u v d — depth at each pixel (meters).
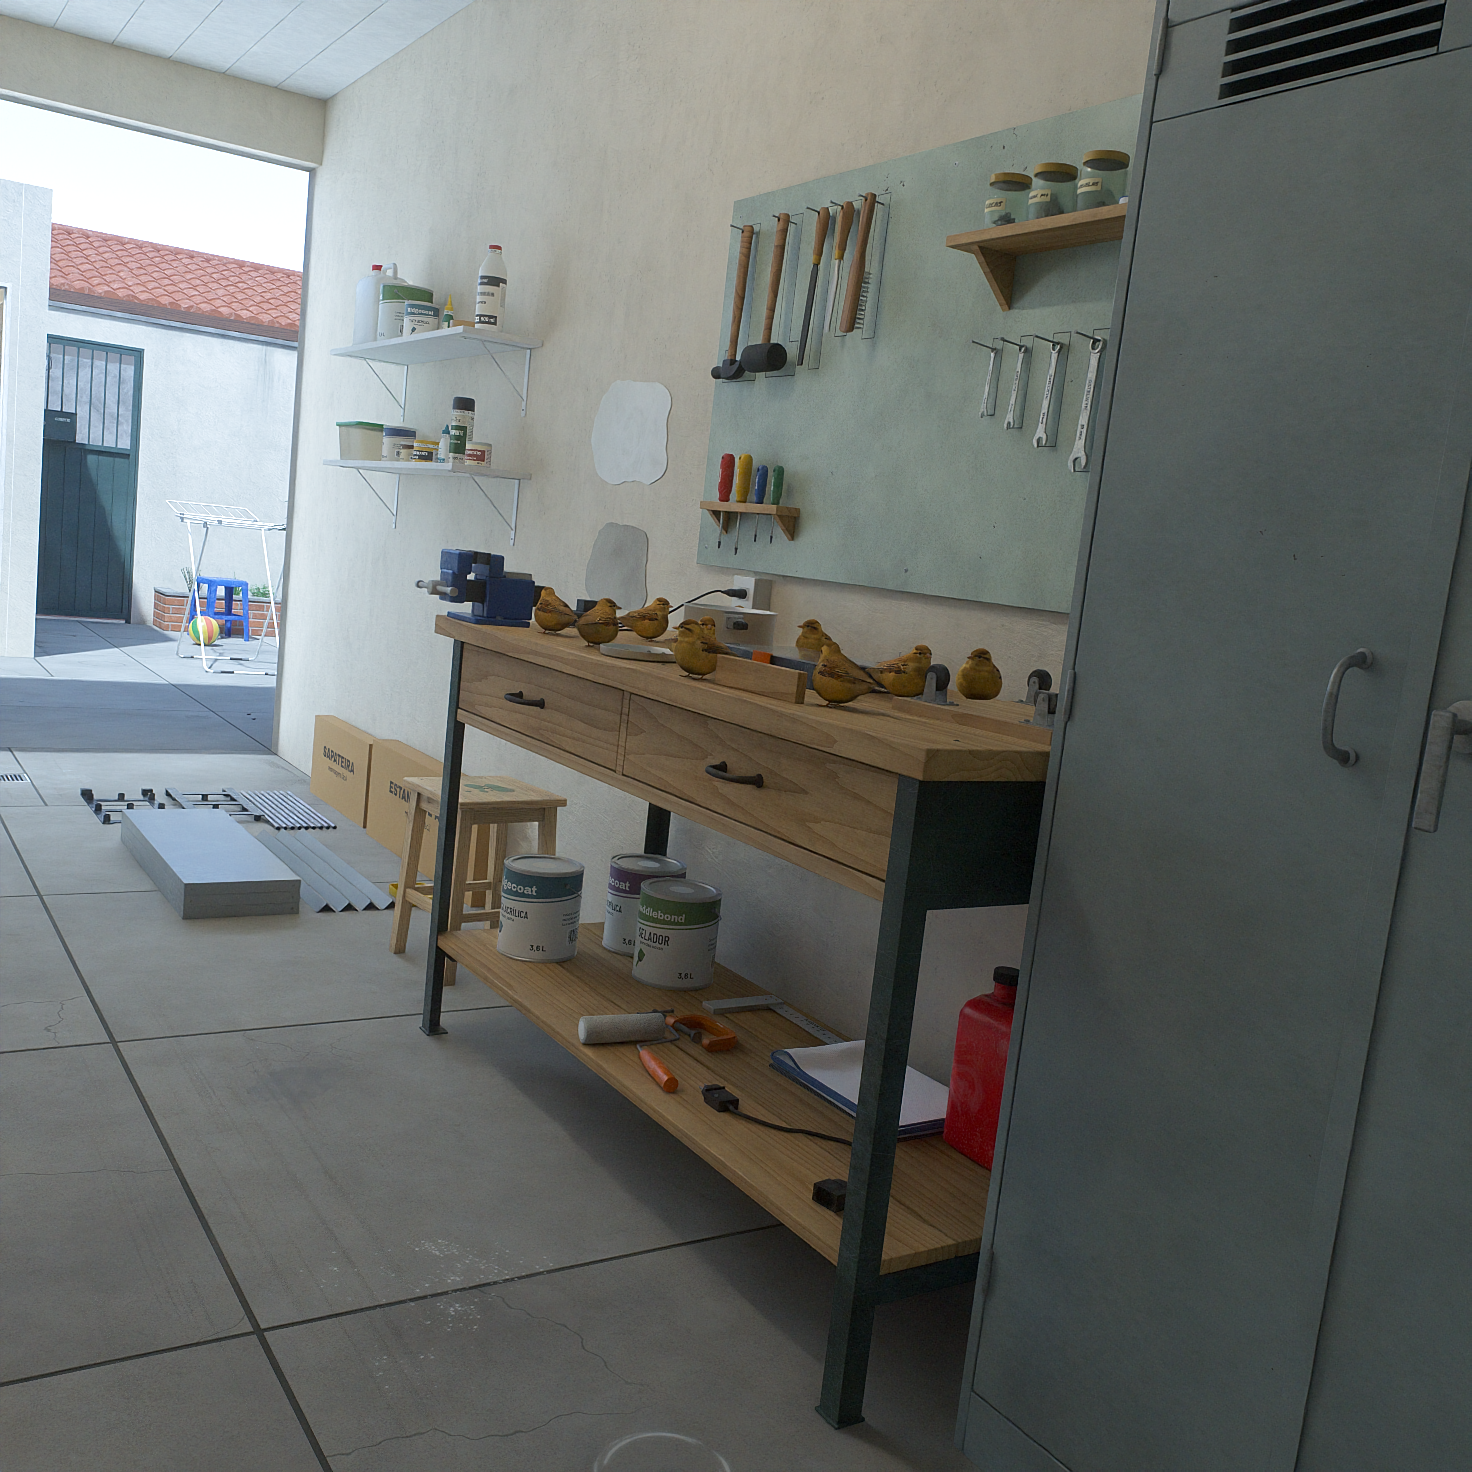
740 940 3.106
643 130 3.535
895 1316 2.131
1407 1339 1.319
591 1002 2.722
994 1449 1.769
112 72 5.337
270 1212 2.237
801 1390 1.917
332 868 4.374
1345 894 1.379
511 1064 2.953
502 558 2.863
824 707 1.996
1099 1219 1.633
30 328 8.186
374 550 5.170
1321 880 1.402
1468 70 1.292
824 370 2.853
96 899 3.787
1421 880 1.315
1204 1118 1.513
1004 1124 1.764
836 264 2.776
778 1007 2.794
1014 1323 1.744
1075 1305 1.661
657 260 3.465
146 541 11.092
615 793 3.598
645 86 3.530
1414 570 1.326
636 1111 2.783
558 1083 2.880
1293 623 1.433
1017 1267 1.741
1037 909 1.723
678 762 2.215
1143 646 1.593
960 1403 1.822
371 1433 1.731
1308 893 1.413
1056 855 1.699
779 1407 1.873
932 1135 2.261
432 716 4.662
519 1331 1.983
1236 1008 1.482
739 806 2.068
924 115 2.637
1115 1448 1.608
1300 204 1.435
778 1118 2.266
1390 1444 1.332
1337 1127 1.378
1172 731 1.557
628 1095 2.331
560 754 2.563
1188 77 1.555
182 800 4.969
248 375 11.284
